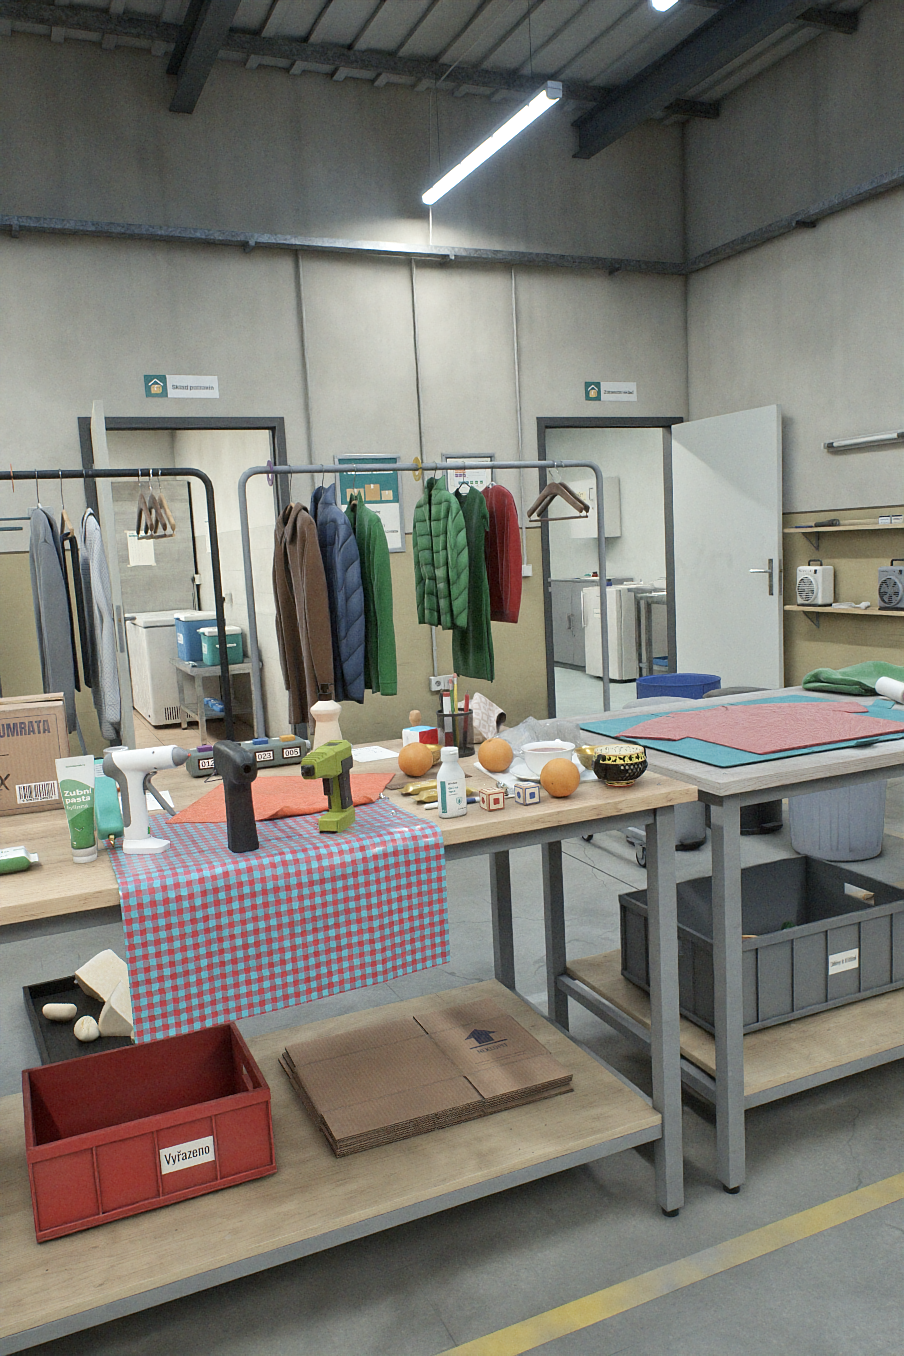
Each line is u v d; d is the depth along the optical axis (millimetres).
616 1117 1978
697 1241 1942
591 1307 1789
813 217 5796
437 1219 2045
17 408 5421
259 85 5743
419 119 6132
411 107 6105
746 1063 2152
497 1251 1944
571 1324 1753
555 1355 1689
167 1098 2043
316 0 5094
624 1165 2188
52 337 5453
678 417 7077
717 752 2126
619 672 9193
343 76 5863
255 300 5857
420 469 3786
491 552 3973
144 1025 1500
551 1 5164
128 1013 2909
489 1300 1819
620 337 6840
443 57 5698
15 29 5218
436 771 2120
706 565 6882
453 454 6433
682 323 7024
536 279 6550
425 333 6288
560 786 1823
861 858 4056
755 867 2723
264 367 5917
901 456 5516
